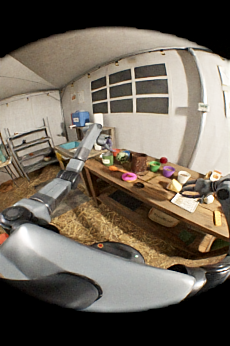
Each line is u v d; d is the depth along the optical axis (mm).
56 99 1841
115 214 1307
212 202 480
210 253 355
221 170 649
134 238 963
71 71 887
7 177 1905
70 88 1476
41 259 67
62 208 1384
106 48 314
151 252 762
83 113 1377
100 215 1297
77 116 1402
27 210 204
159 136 984
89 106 1435
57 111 2063
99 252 95
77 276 53
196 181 379
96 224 1166
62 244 97
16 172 2053
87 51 358
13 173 1866
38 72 690
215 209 425
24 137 1862
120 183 732
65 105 1932
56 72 828
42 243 92
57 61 492
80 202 1504
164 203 544
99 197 1316
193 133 717
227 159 569
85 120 1469
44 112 1867
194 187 365
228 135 477
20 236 92
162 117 840
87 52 381
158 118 875
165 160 923
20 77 590
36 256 69
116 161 1034
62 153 1527
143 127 1056
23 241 86
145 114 937
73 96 1543
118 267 70
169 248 765
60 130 2410
